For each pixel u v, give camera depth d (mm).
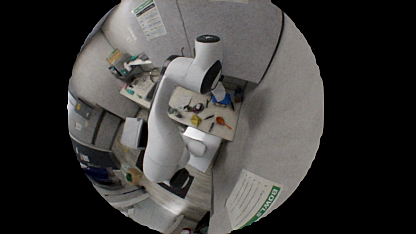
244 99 808
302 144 68
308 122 67
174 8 221
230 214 133
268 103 286
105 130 1709
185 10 227
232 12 181
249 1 100
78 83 489
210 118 910
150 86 1364
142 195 1027
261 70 352
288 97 157
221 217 154
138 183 1296
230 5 155
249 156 304
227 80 940
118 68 1065
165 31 357
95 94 995
